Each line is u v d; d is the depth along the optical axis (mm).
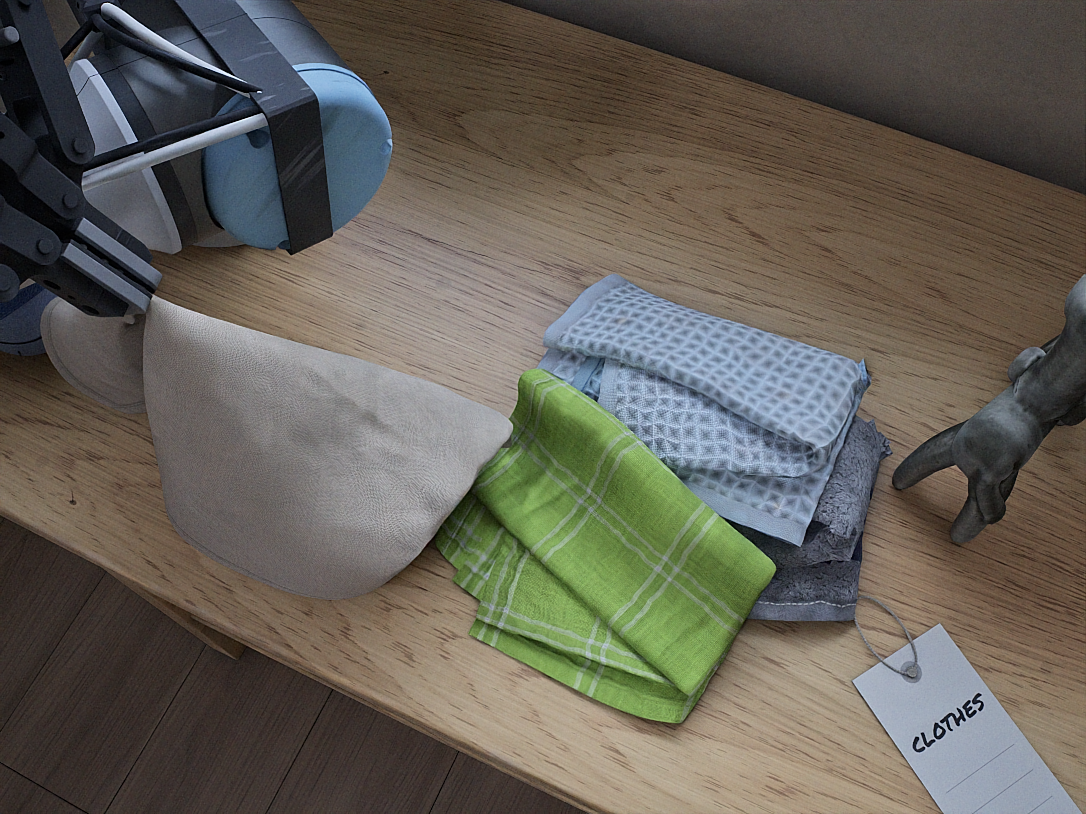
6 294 287
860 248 584
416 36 668
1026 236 590
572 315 533
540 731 451
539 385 486
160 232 396
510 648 468
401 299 565
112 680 1190
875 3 576
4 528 1284
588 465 477
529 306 563
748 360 492
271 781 1137
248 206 400
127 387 397
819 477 464
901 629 475
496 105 637
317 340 551
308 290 567
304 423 386
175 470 390
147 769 1142
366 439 410
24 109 308
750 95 643
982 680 462
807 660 467
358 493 407
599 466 471
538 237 586
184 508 417
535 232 588
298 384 381
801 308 563
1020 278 575
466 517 500
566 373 520
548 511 490
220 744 1156
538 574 482
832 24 602
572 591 474
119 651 1208
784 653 469
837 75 634
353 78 403
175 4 401
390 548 407
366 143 415
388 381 422
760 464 462
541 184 606
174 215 391
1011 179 611
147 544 493
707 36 653
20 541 1275
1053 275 576
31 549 1270
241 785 1135
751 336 502
